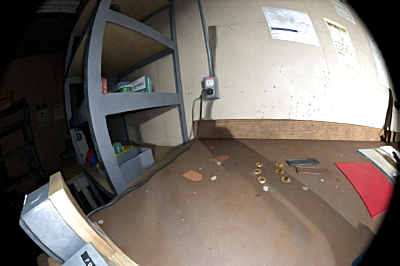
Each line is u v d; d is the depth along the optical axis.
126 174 0.354
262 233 0.109
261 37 0.340
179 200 0.203
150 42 0.417
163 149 0.670
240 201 0.180
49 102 0.881
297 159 0.256
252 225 0.127
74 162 0.758
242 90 0.467
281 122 0.416
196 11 0.387
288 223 0.106
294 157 0.275
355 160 0.123
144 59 0.594
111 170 0.245
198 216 0.163
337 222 0.051
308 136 0.370
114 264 0.055
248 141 0.467
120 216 0.157
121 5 0.283
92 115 0.196
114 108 0.255
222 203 0.184
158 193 0.226
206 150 0.431
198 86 0.540
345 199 0.070
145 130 0.776
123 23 0.202
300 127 0.380
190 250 0.105
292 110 0.395
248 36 0.362
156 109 0.683
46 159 0.873
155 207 0.186
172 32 0.445
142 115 0.747
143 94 0.347
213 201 0.192
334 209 0.074
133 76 0.682
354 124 0.203
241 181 0.234
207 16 0.384
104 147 0.230
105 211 0.161
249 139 0.489
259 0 0.238
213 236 0.124
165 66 0.571
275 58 0.353
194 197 0.208
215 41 0.430
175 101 0.527
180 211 0.176
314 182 0.156
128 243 0.107
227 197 0.196
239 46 0.399
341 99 0.236
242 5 0.291
